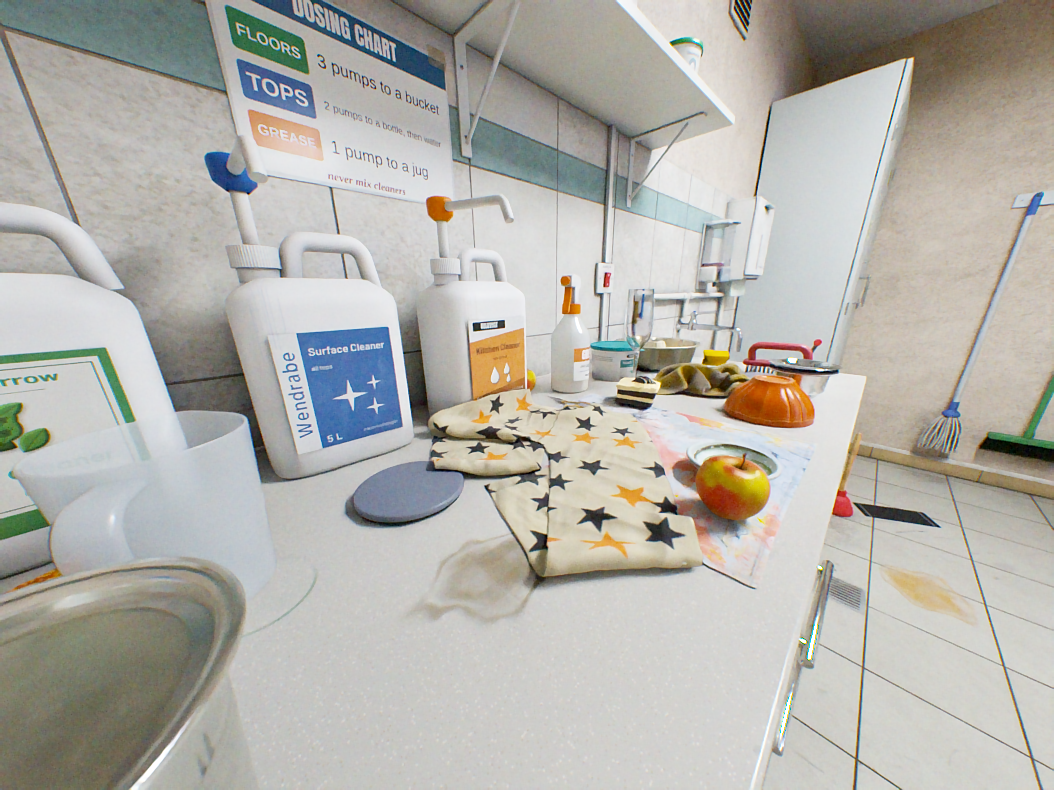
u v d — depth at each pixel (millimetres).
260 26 405
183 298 410
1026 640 1095
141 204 373
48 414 265
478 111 572
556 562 251
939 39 1738
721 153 1398
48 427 267
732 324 1971
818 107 1541
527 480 393
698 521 321
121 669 94
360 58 480
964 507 1761
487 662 202
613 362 817
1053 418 1761
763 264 1697
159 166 376
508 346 586
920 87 1813
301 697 186
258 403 375
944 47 1733
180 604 112
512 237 734
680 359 901
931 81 1784
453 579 262
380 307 422
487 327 542
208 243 415
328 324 387
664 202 1146
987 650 1066
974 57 1681
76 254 290
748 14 1276
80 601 113
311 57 443
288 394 375
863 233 1535
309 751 164
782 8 1520
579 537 294
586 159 842
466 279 556
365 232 532
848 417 580
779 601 239
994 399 1879
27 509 267
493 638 216
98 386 281
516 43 582
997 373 1852
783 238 1734
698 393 704
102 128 345
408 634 220
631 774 154
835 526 1635
